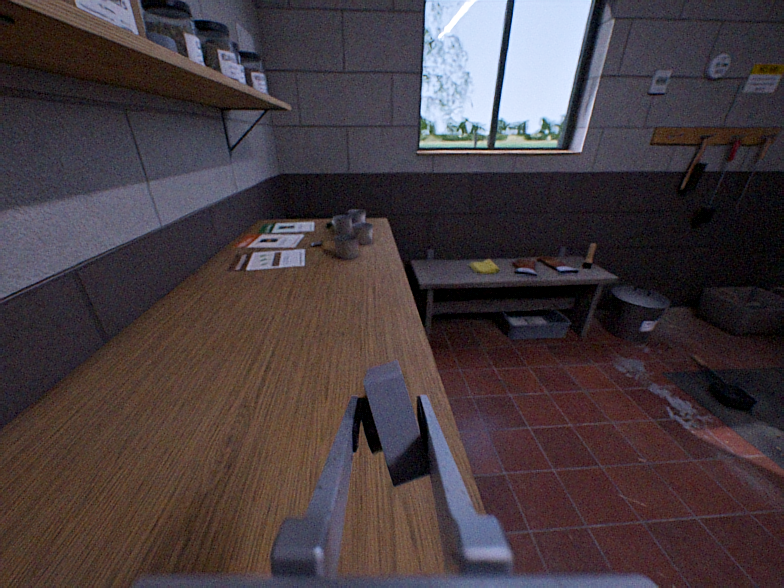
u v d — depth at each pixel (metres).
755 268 2.321
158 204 0.718
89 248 0.534
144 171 0.675
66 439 0.379
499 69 1.780
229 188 1.108
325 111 1.684
